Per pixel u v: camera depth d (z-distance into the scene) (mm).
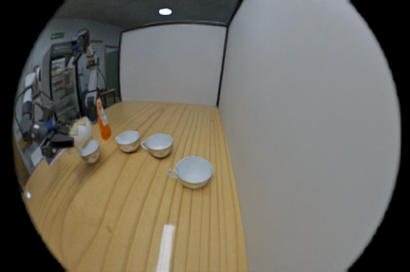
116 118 667
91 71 501
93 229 140
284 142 153
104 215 189
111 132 520
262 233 150
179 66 880
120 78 896
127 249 141
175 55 832
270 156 188
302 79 112
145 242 172
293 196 113
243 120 352
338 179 56
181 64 872
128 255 129
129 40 721
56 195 135
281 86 163
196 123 708
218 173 393
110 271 69
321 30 54
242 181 301
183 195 305
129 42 732
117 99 3727
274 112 186
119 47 726
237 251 178
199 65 878
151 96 1001
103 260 85
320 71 79
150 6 1434
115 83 3417
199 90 982
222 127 699
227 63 708
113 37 2067
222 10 1795
